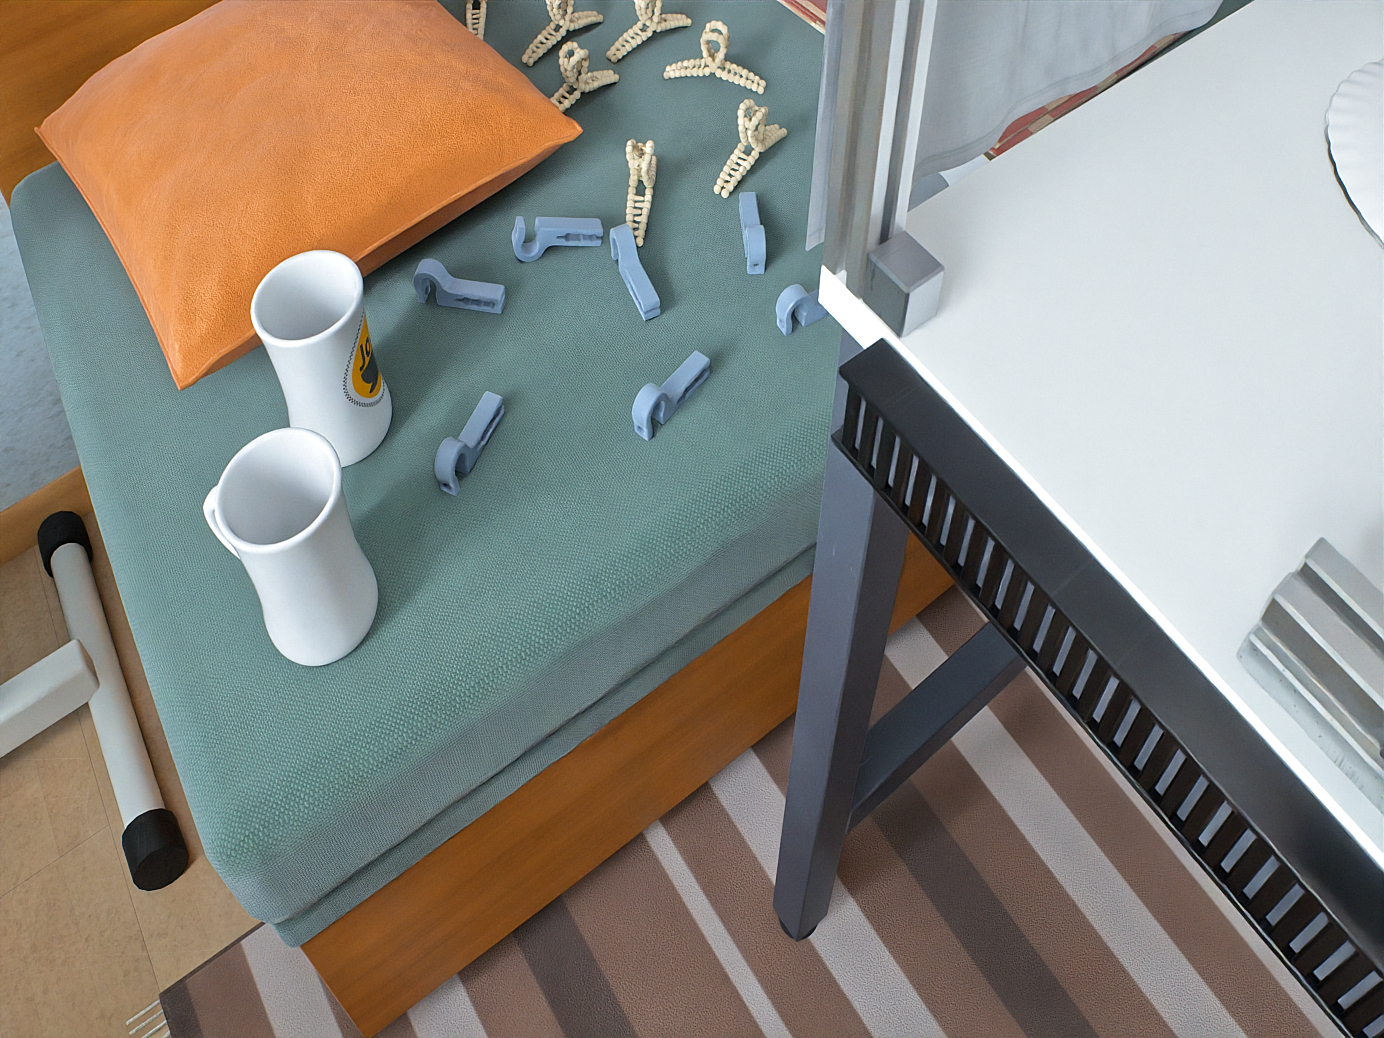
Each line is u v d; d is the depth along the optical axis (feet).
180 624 2.563
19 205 3.470
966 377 1.683
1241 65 2.178
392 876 2.768
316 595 2.352
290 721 2.428
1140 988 3.512
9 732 3.749
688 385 2.914
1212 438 1.621
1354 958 1.233
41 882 3.697
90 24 3.489
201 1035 3.415
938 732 3.239
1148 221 1.893
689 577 2.776
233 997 3.486
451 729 2.508
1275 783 1.327
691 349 3.046
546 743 2.882
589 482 2.796
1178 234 1.876
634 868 3.755
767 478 2.833
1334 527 1.531
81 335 3.101
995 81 1.881
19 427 4.207
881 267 1.687
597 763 3.182
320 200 2.900
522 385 2.975
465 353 3.041
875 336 1.766
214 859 2.324
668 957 3.589
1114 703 1.453
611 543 2.695
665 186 3.431
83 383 3.004
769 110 3.652
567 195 3.409
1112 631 1.449
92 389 2.982
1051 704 4.091
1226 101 2.104
